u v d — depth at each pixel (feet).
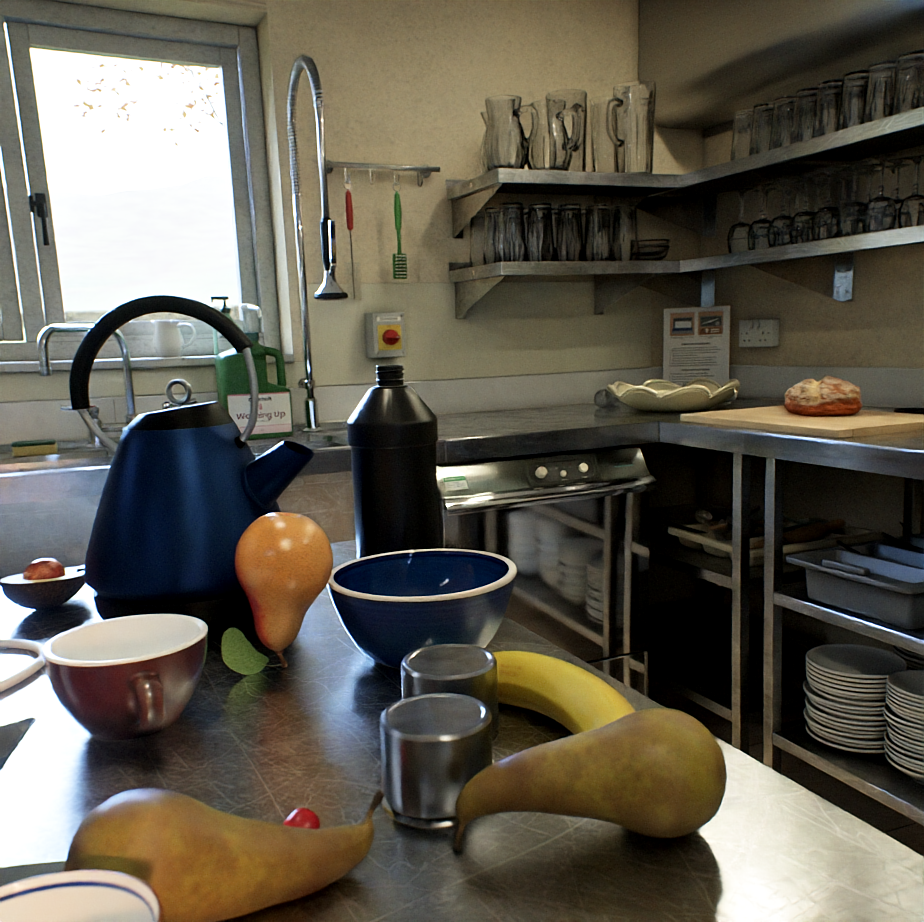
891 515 8.724
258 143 8.980
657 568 11.075
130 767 1.881
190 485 2.597
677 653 9.264
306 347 8.728
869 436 6.595
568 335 10.153
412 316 9.379
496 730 1.959
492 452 7.535
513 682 2.024
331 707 2.131
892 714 6.699
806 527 8.370
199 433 2.645
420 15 9.042
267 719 2.080
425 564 2.661
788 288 9.591
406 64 9.044
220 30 8.726
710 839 1.547
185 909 1.288
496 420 8.768
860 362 8.871
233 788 1.773
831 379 7.516
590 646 8.079
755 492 10.297
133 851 1.266
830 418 7.296
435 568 2.658
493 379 9.827
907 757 6.579
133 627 2.201
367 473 2.822
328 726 2.029
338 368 9.130
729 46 8.842
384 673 2.329
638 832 1.518
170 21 8.548
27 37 8.192
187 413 2.655
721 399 8.904
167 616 2.200
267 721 2.069
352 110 8.883
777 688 7.431
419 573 2.658
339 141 8.868
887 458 6.064
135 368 8.366
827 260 8.834
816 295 9.272
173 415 2.644
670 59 9.607
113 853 1.263
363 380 9.251
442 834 1.583
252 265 9.175
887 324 8.569
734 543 7.623
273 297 9.216
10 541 6.430
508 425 8.269
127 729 1.974
